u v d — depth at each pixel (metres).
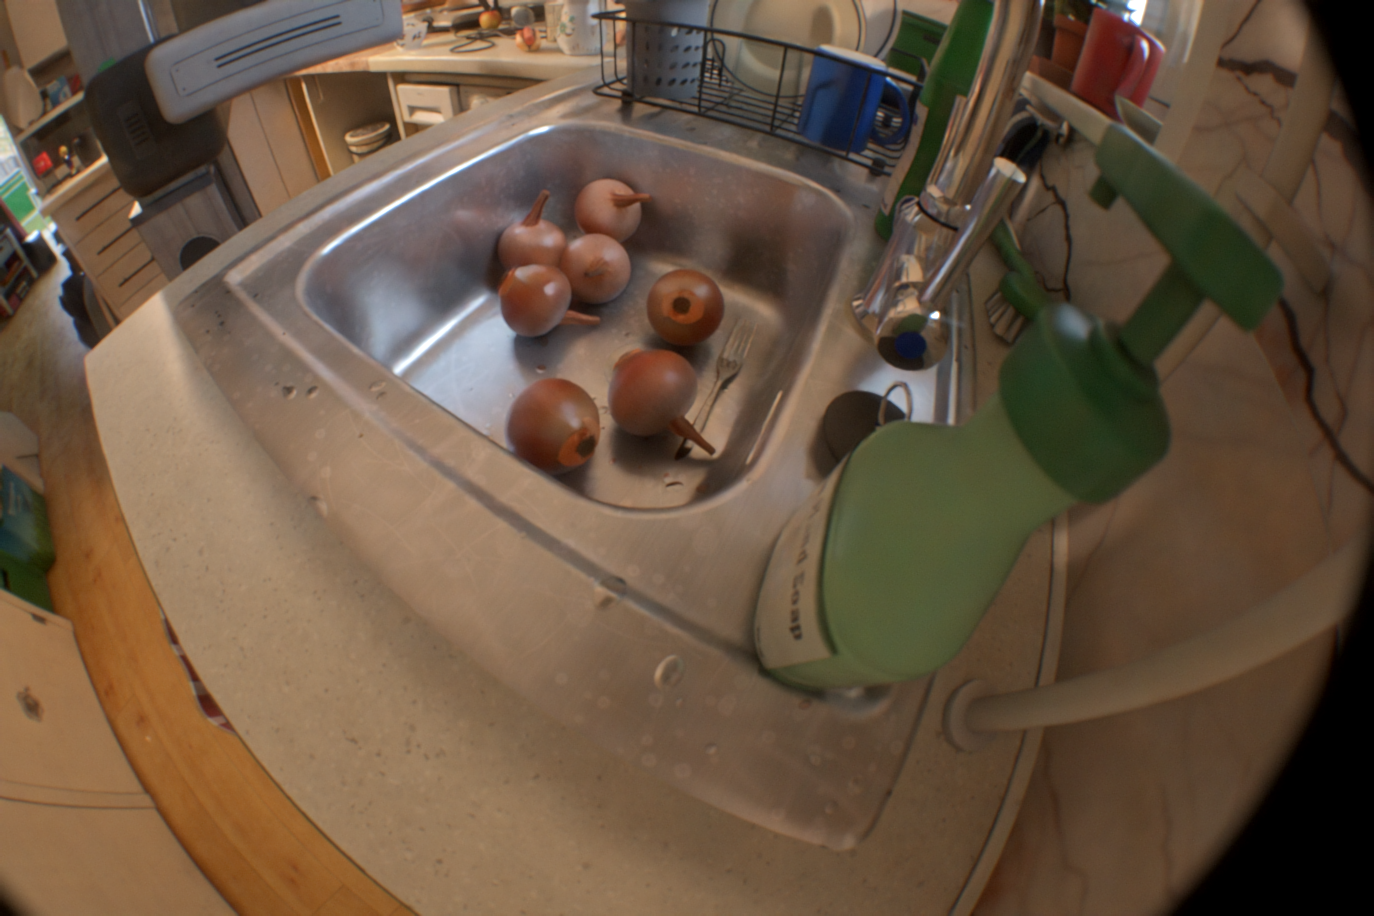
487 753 0.109
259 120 1.213
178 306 0.252
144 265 1.041
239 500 0.163
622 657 0.129
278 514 0.161
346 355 0.226
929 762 0.093
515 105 0.489
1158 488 0.085
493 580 0.146
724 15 0.447
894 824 0.080
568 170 0.492
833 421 0.184
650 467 0.352
